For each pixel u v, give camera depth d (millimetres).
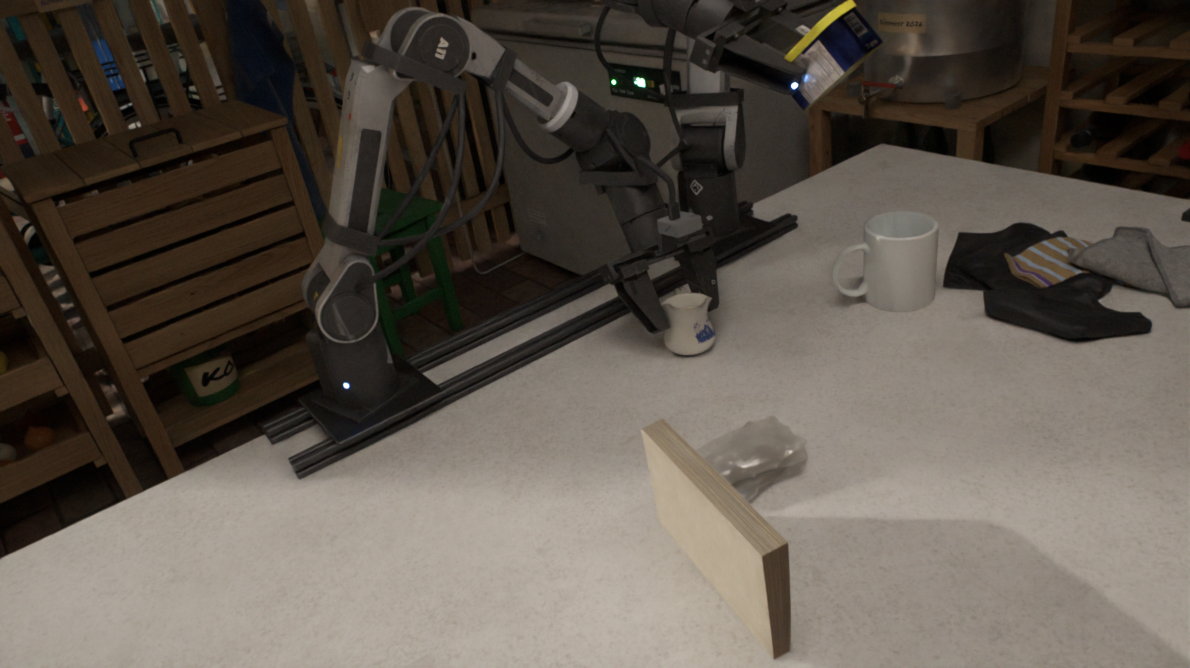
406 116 2770
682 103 1161
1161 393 827
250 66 2326
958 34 1879
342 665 691
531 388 1001
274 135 2071
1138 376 854
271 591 776
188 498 917
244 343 2586
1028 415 828
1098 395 838
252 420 2429
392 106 859
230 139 1999
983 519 722
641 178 976
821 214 1298
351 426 941
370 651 699
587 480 843
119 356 2007
